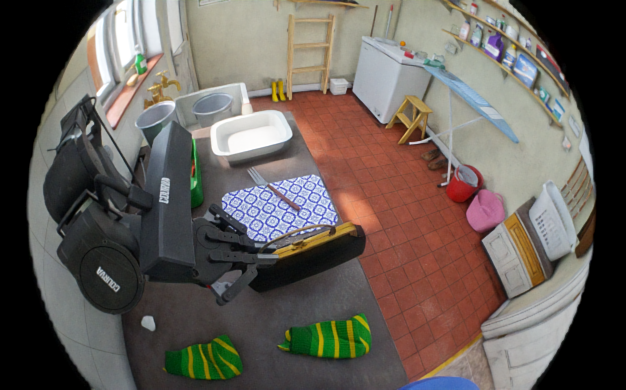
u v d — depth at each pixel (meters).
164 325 0.394
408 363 1.098
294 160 0.700
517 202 1.420
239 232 0.282
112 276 0.102
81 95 0.278
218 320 0.423
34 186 0.118
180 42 1.385
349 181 1.883
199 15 1.475
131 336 0.355
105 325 0.295
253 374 0.365
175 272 0.117
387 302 1.334
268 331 0.422
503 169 1.518
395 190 1.869
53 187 0.083
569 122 0.581
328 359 0.396
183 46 1.443
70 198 0.104
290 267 0.373
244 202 0.596
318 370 0.382
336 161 2.007
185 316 0.416
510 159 1.411
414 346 1.163
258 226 0.559
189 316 0.417
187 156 0.158
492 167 1.642
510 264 1.241
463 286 1.398
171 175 0.132
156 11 0.669
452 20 1.357
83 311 0.233
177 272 0.118
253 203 0.596
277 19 1.830
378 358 0.399
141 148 0.706
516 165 1.359
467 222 1.736
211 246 0.236
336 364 0.391
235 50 1.992
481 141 1.694
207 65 2.011
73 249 0.078
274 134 0.763
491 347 1.014
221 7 1.498
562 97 0.560
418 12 1.705
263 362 0.383
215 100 1.190
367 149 2.139
